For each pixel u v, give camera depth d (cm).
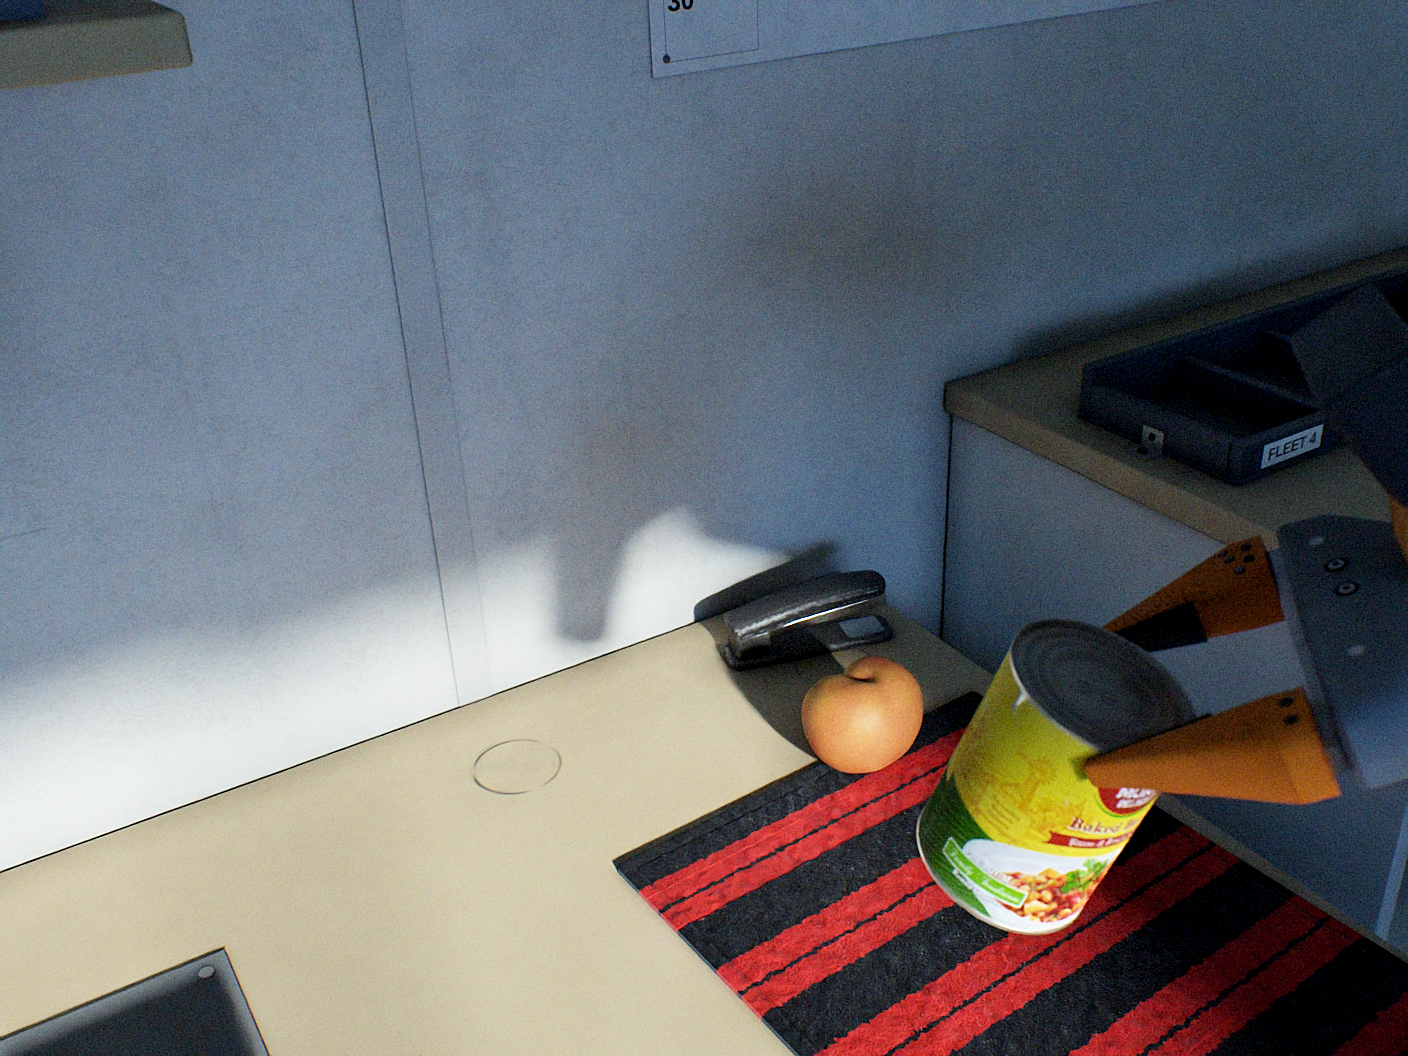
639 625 120.6
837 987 84.4
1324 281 149.0
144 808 102.2
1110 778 48.9
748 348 115.3
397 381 99.8
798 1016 82.6
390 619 107.1
